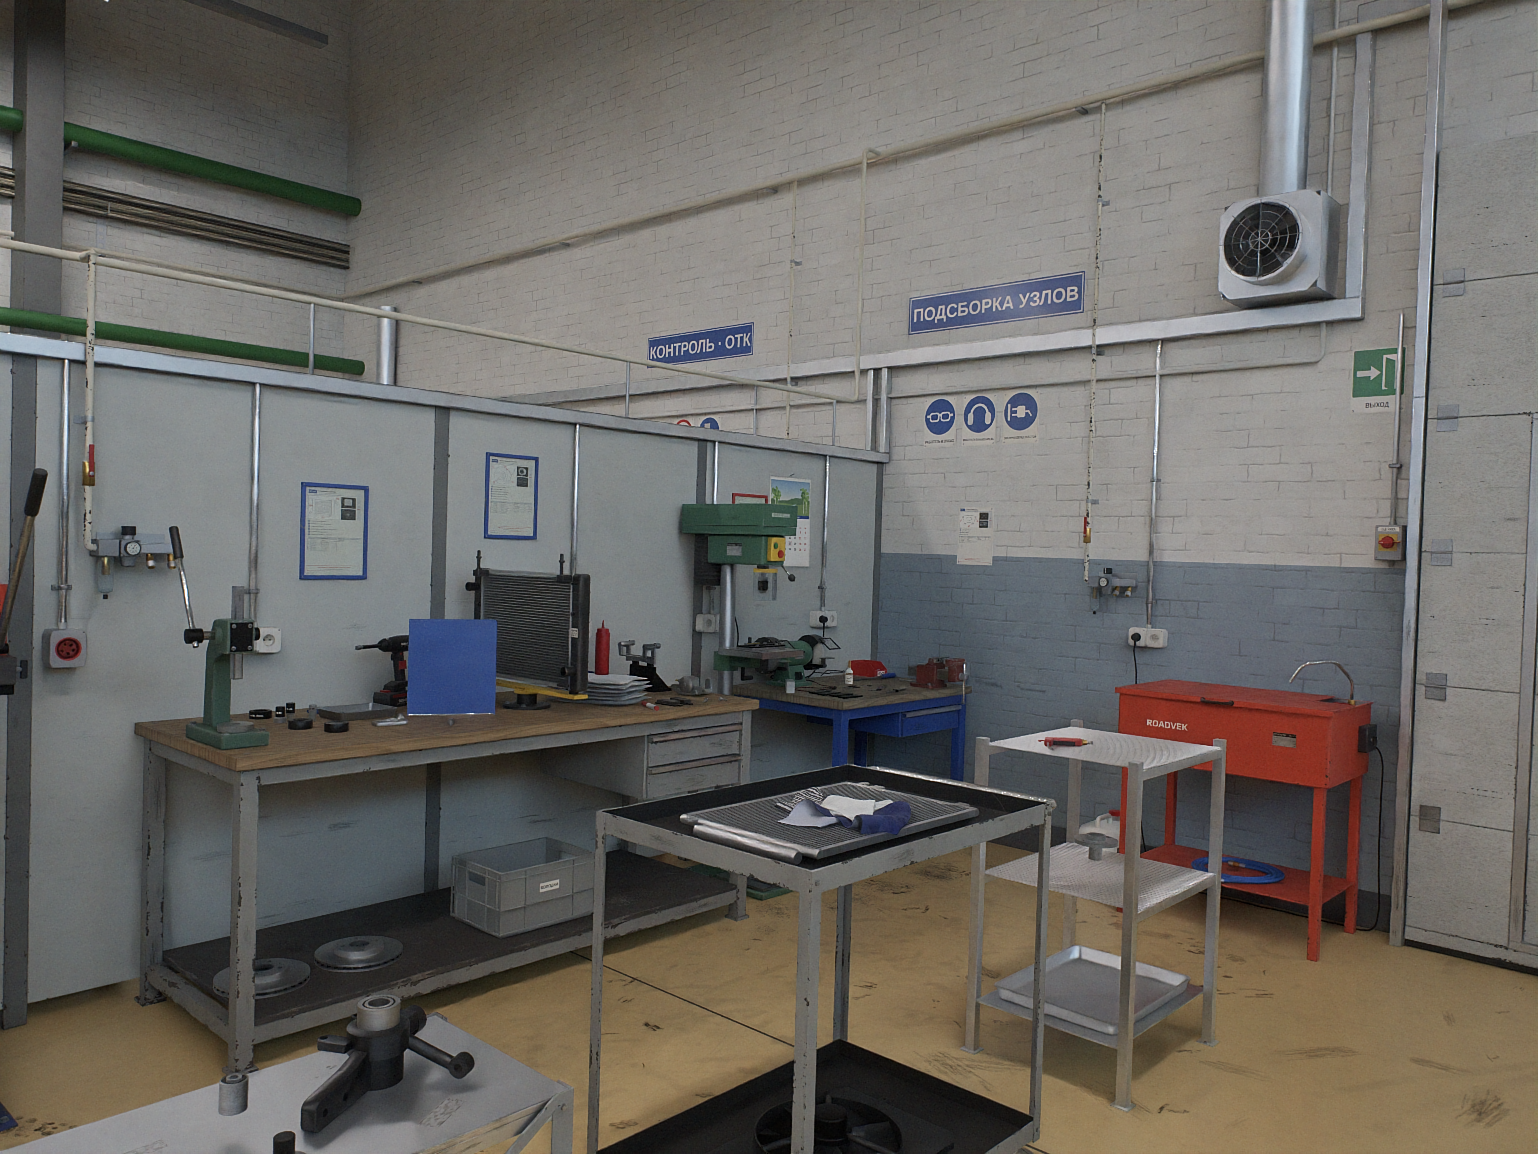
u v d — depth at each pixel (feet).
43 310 27.393
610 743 13.794
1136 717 15.203
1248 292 15.318
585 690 12.717
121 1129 5.313
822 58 21.479
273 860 12.611
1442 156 14.120
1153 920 15.109
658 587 16.629
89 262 10.875
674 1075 10.270
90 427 10.925
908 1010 11.890
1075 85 17.952
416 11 31.371
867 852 7.370
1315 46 15.535
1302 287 14.851
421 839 13.946
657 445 16.509
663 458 16.604
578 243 26.476
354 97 33.727
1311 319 15.372
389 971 11.316
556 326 27.035
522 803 15.019
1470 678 13.899
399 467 13.542
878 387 20.561
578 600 12.621
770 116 22.378
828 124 21.375
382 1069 5.766
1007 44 18.783
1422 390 14.174
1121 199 17.426
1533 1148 9.436
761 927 14.353
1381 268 14.971
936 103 19.730
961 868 17.330
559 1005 11.745
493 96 28.841
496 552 14.577
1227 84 16.340
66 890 11.122
